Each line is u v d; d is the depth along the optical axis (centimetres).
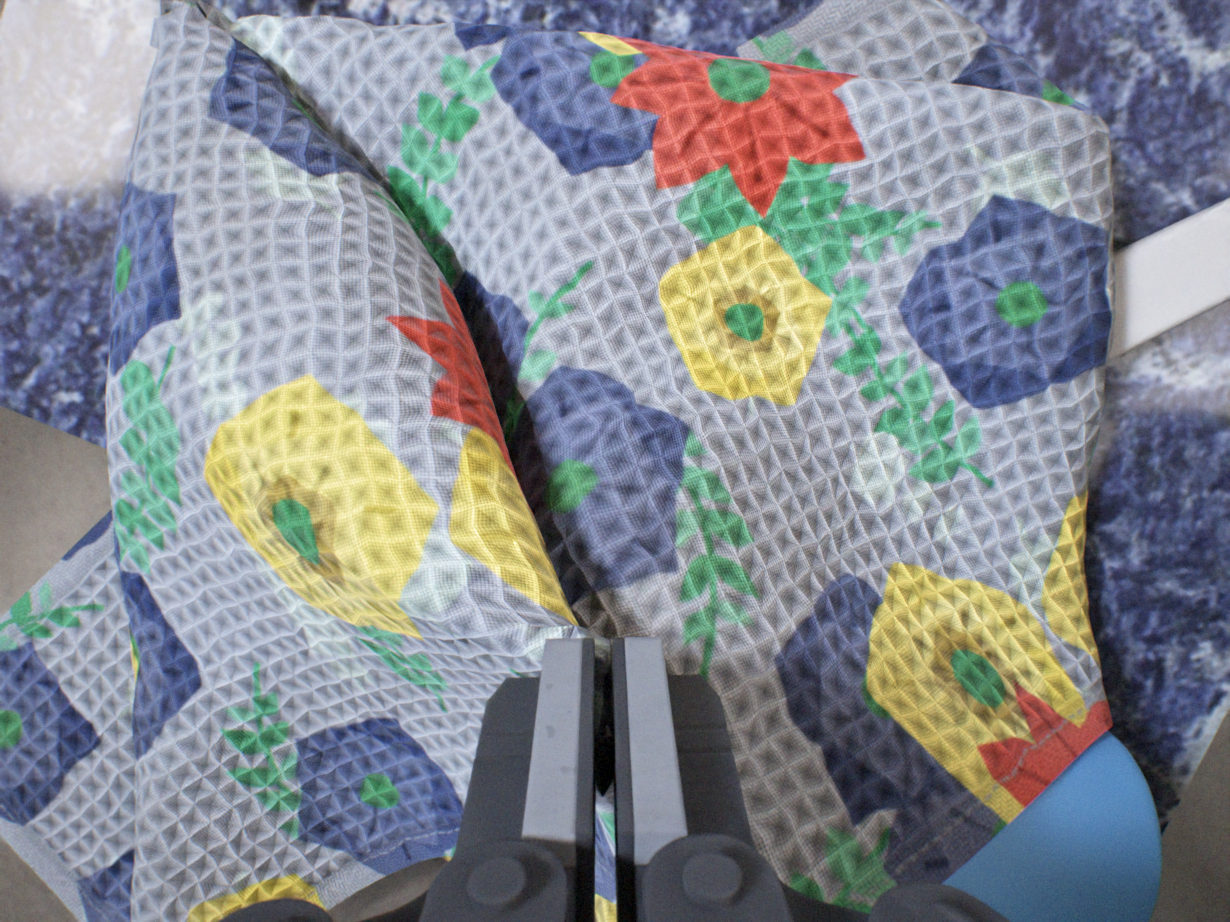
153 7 18.7
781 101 16.4
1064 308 16.9
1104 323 17.1
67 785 20.8
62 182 19.2
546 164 16.5
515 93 16.7
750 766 13.5
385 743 18.4
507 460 14.3
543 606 12.6
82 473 20.1
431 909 6.8
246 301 15.0
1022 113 16.2
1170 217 18.5
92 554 20.1
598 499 14.5
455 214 17.6
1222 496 19.2
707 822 8.4
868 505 17.3
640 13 18.4
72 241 19.4
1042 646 17.3
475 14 18.5
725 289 17.1
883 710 14.8
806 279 17.5
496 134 16.8
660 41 18.4
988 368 17.5
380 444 13.4
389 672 16.4
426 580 12.6
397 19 18.6
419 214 18.0
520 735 9.6
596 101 16.3
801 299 17.5
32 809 20.9
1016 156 16.4
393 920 7.3
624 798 8.1
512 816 8.4
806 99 16.4
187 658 18.2
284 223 15.4
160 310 15.7
